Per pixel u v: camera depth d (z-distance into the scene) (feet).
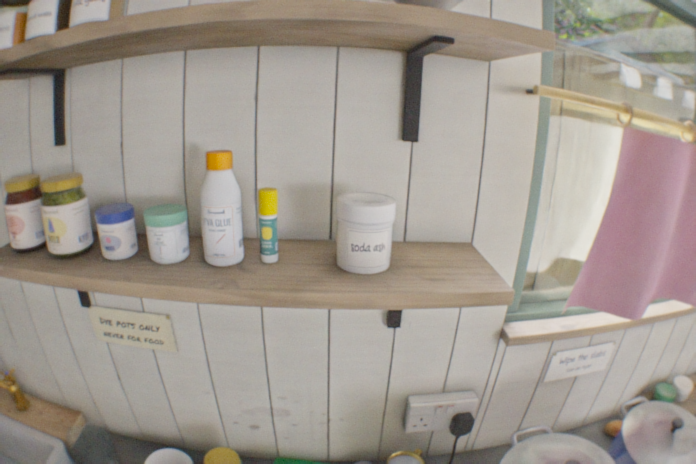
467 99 1.855
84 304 1.999
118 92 1.690
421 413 2.328
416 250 1.939
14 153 1.695
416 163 1.938
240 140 1.836
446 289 1.538
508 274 2.177
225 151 1.560
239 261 1.682
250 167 1.881
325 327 2.187
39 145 1.709
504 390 2.480
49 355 2.155
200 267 1.600
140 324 2.093
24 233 1.461
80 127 1.717
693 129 1.691
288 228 1.991
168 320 2.095
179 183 1.872
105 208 1.586
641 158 1.833
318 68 1.761
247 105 1.787
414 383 2.373
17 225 1.428
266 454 2.522
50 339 2.111
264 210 1.616
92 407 2.325
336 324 2.186
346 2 1.094
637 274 1.945
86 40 1.030
